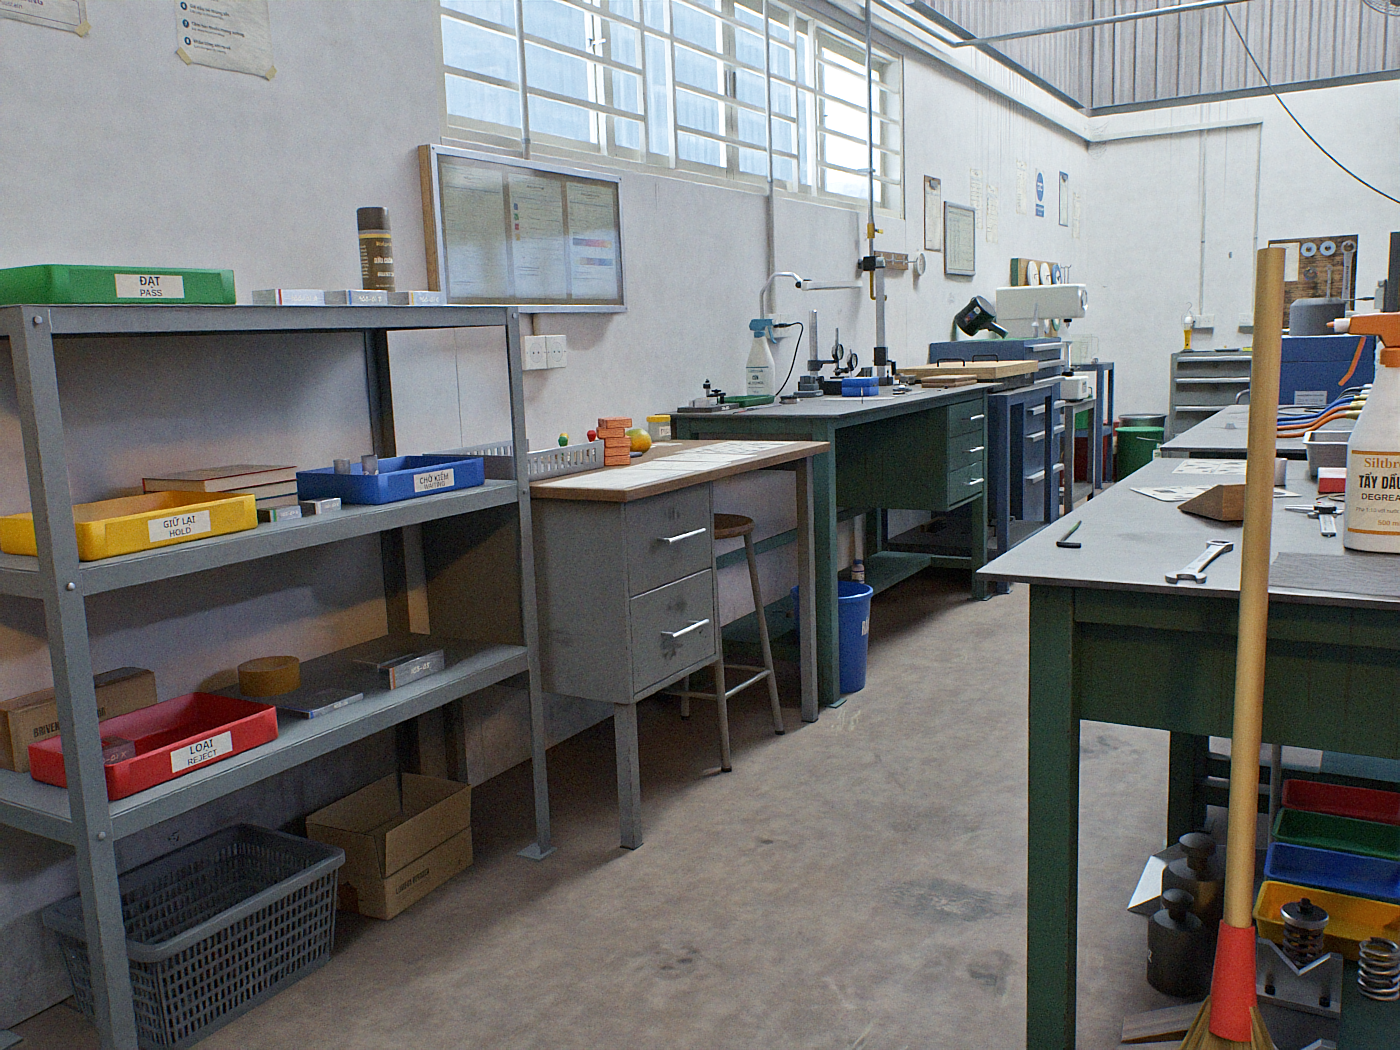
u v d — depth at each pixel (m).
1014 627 4.218
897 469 4.303
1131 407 8.293
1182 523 1.601
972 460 4.446
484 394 2.859
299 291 1.977
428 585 2.680
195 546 1.733
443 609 2.668
